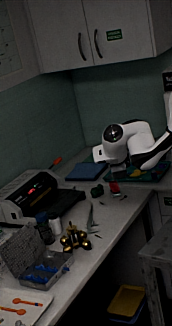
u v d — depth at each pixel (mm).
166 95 2097
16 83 2418
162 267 1616
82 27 2330
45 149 2655
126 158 1660
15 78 2410
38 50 2537
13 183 2291
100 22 2265
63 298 1538
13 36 2386
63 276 1663
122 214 2013
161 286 2399
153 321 1780
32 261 1741
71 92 2892
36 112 2570
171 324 2515
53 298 1552
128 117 2796
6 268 1802
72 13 2323
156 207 2280
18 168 2440
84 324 2301
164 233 1743
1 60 2308
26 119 2491
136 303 2287
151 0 2118
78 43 2350
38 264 1767
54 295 1566
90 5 2252
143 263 1670
